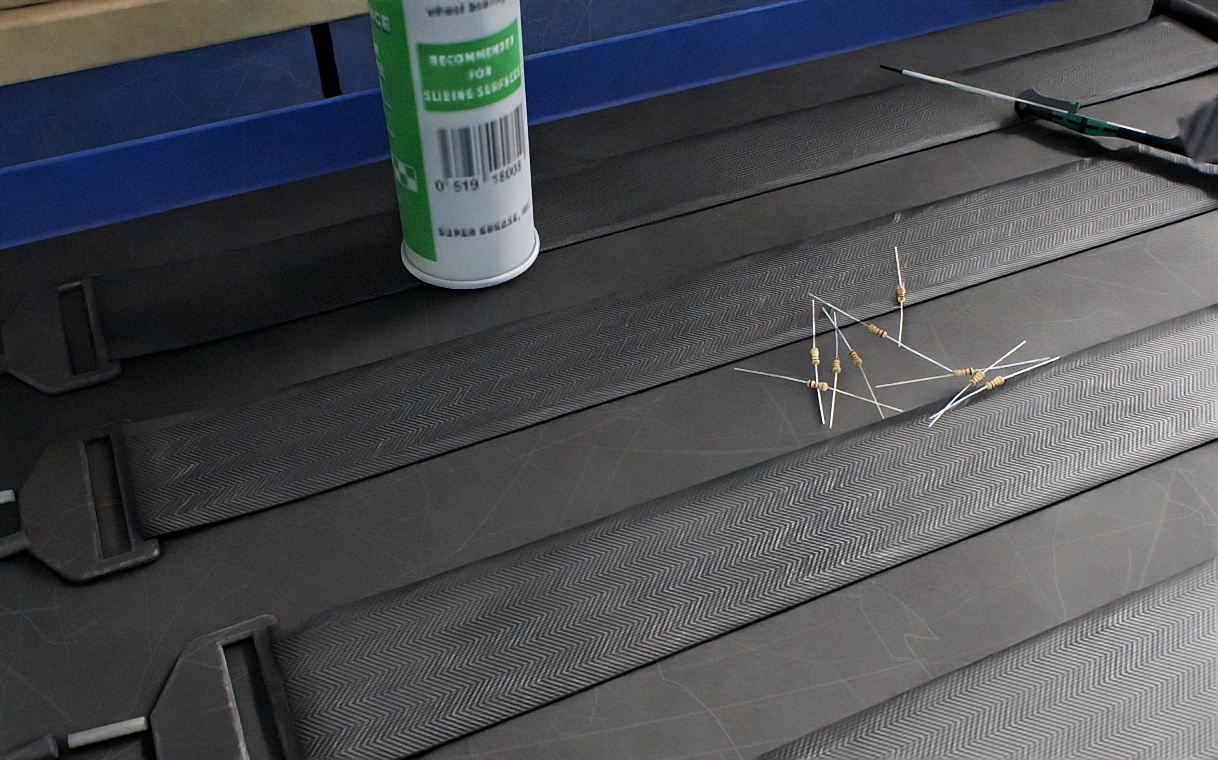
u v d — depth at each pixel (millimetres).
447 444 358
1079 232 437
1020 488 341
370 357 391
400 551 328
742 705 290
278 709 288
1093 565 321
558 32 571
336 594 318
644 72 514
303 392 376
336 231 443
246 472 349
